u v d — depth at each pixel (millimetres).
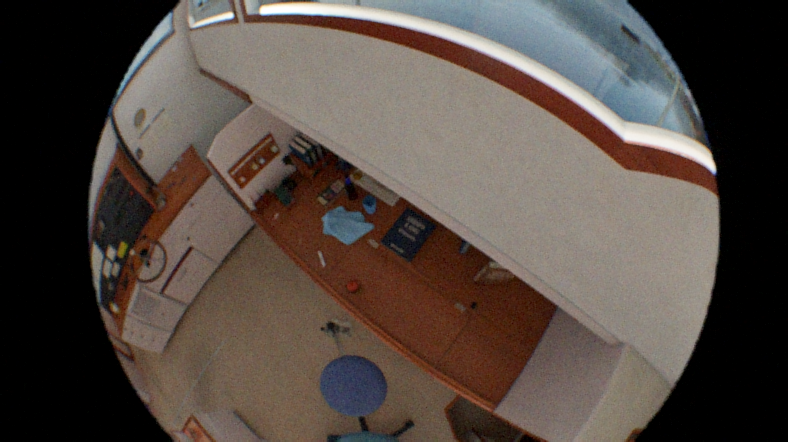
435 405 1723
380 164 757
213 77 1190
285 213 1490
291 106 837
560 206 424
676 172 185
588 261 461
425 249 1405
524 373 1071
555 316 1205
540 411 694
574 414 505
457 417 1977
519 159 418
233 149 1108
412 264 1368
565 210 422
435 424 1645
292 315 2023
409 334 1212
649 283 346
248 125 1105
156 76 927
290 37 518
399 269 1356
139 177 1249
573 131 303
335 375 1307
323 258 1374
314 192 1553
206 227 1783
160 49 747
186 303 1905
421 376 1835
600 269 447
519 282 1323
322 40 472
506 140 407
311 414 1648
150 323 1399
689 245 212
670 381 327
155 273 1399
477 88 364
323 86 620
